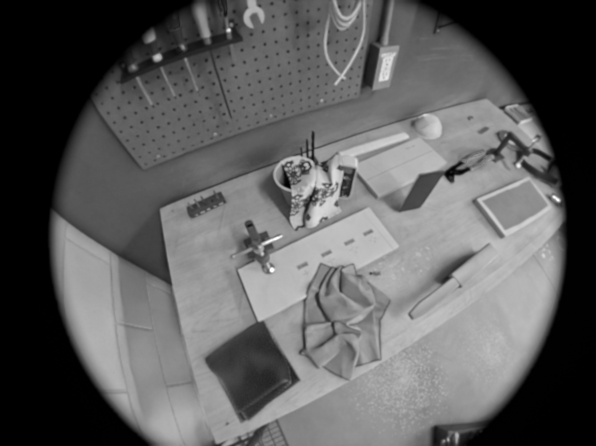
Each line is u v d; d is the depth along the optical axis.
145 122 0.446
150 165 0.533
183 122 0.489
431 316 0.518
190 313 0.533
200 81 0.435
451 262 0.579
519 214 0.623
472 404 1.111
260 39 0.418
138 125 0.443
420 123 0.794
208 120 0.514
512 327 1.296
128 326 0.658
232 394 0.448
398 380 1.204
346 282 0.523
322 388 0.457
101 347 0.502
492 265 0.571
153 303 0.858
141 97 0.421
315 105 0.613
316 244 0.590
